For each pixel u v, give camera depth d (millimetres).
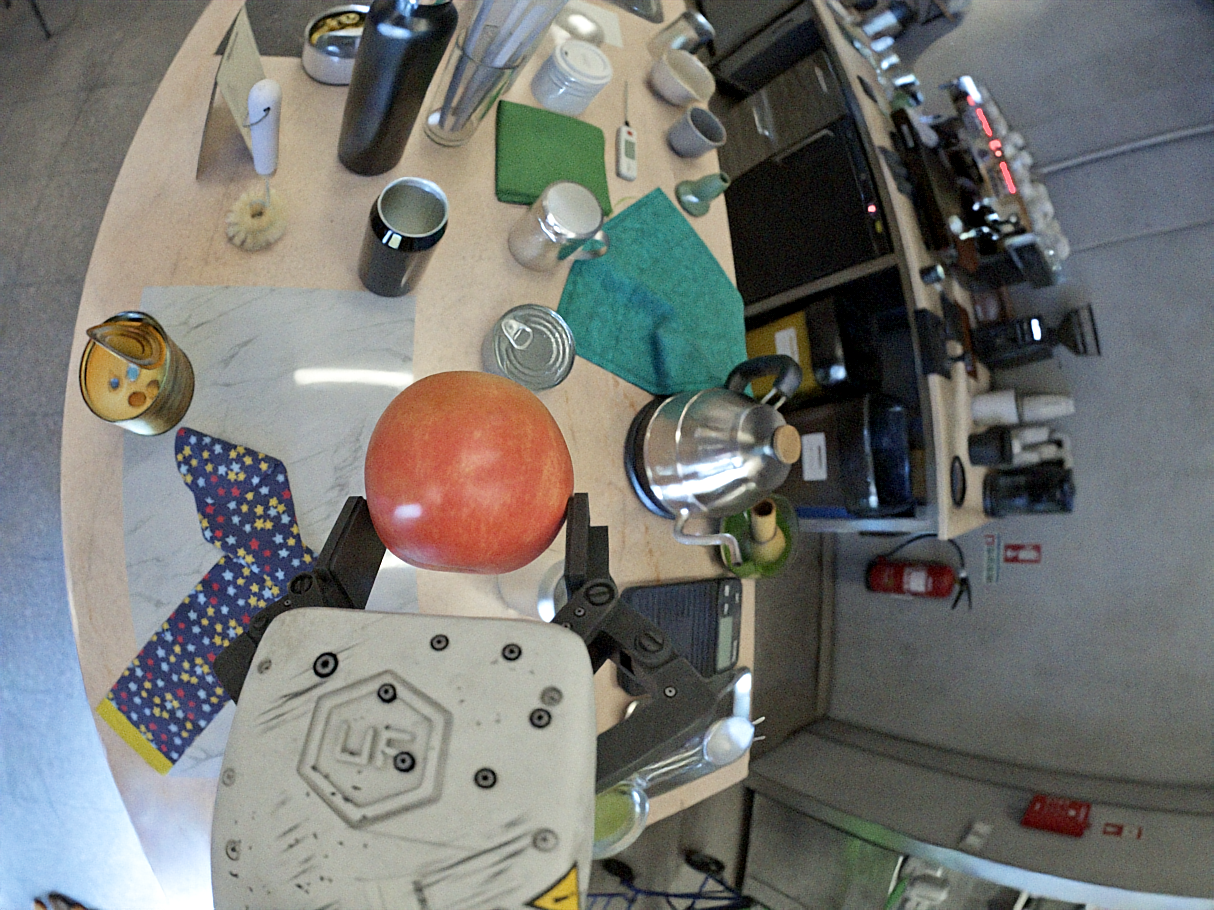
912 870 1296
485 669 113
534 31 328
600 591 149
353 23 353
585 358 535
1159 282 928
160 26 781
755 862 1821
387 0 222
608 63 493
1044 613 1418
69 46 544
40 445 737
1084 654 1227
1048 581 1420
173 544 309
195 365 327
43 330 730
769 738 2096
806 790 1692
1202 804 477
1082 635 1250
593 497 532
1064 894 627
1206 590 780
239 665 129
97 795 679
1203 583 797
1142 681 965
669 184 629
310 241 386
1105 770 999
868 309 1715
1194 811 487
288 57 353
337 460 396
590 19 582
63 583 756
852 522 1518
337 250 401
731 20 2020
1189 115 545
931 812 1307
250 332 355
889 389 2118
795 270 1688
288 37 348
